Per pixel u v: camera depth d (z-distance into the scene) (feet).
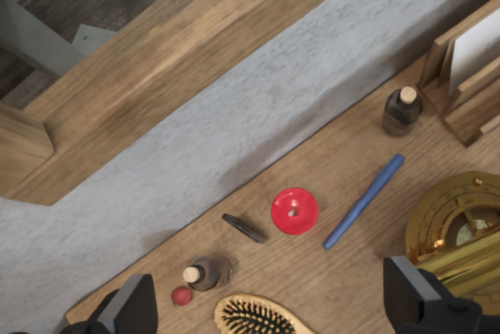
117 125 0.740
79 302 1.892
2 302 1.342
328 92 1.470
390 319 0.468
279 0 0.705
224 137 1.277
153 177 1.221
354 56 1.330
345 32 1.147
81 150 0.738
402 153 1.663
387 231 1.620
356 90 1.632
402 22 1.320
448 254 1.016
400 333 0.286
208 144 1.252
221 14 0.683
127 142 0.808
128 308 0.413
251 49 0.787
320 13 0.985
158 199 1.388
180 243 1.803
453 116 1.617
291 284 1.665
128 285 0.462
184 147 1.174
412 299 0.384
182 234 1.809
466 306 0.333
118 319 0.385
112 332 0.386
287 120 1.468
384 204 1.642
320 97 1.466
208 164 1.386
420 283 0.401
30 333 1.861
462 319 0.321
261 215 1.746
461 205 1.453
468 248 0.993
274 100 1.260
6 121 0.606
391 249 1.604
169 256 1.803
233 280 1.721
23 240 1.069
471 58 1.464
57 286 1.529
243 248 1.737
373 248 1.620
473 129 1.590
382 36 1.323
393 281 0.448
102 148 0.774
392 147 1.676
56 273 1.411
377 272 1.599
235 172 1.616
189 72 0.733
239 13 0.680
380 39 1.335
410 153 1.655
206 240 1.779
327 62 1.249
